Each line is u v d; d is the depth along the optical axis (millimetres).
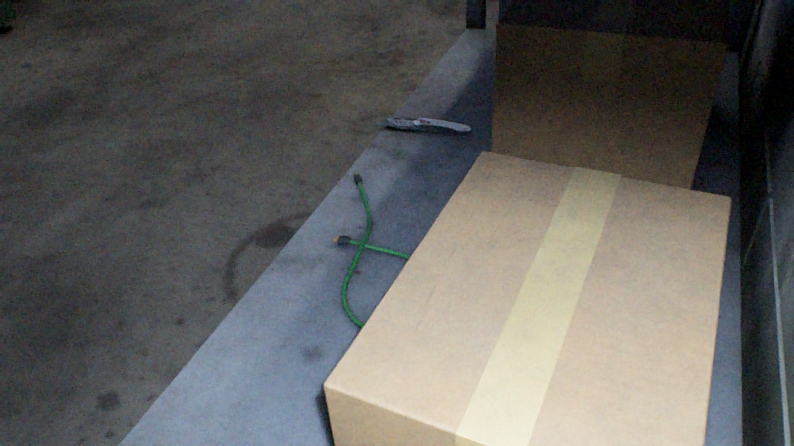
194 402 719
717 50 813
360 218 975
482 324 518
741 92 1356
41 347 1017
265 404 712
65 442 874
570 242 592
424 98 1281
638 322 510
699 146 894
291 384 732
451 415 451
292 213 1267
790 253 692
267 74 1801
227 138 1522
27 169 1459
